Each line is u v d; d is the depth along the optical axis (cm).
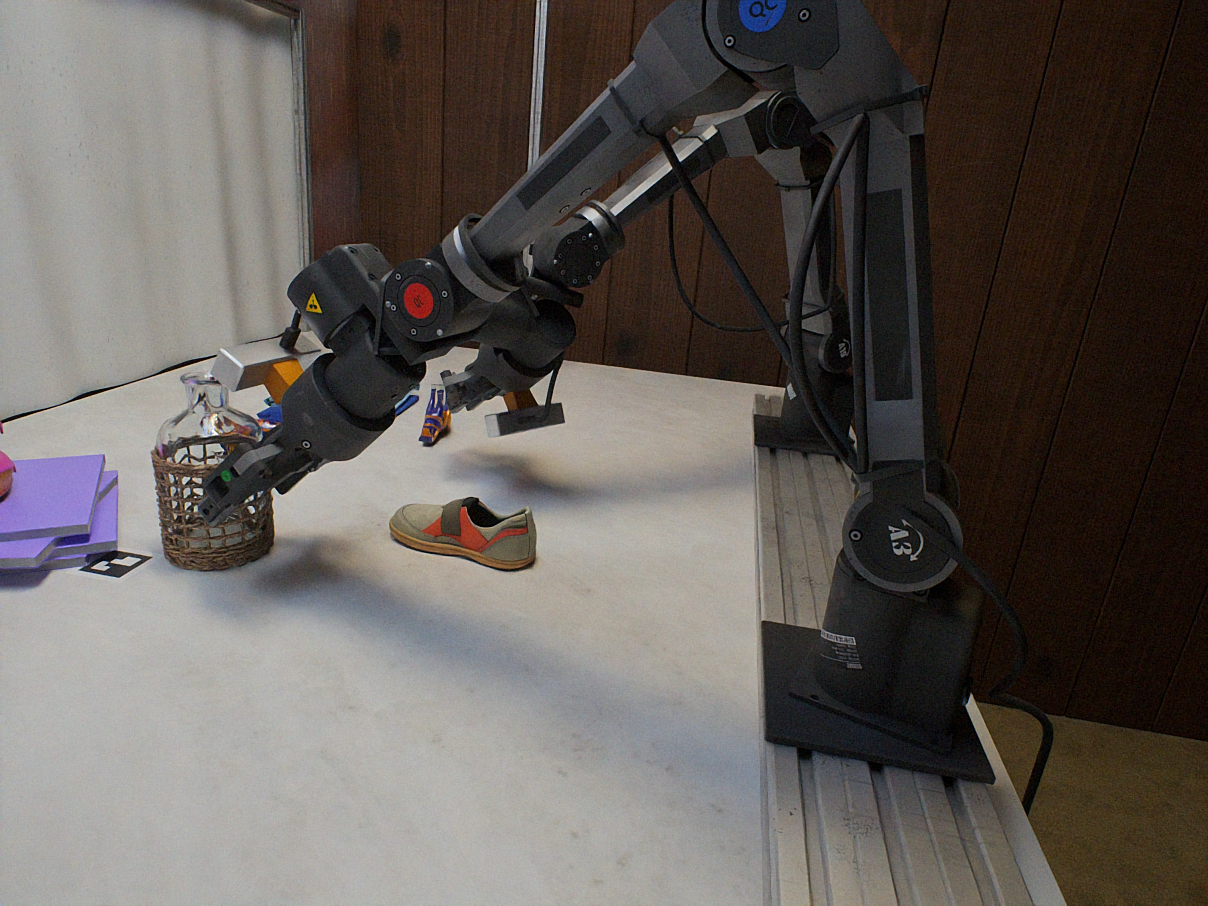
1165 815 147.0
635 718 51.8
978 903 35.5
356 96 174.3
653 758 48.4
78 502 67.0
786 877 36.0
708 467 99.6
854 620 45.5
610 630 61.7
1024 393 153.4
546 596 65.8
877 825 39.4
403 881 38.6
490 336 73.7
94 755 44.7
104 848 38.9
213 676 52.2
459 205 161.8
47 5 92.1
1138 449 152.9
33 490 68.4
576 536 77.3
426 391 121.7
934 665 44.3
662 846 42.0
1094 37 133.4
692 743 50.0
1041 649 169.3
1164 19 130.9
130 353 112.5
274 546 70.0
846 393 98.0
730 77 40.5
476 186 160.0
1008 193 143.1
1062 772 156.0
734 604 67.2
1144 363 147.9
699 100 42.0
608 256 77.0
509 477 90.6
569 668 56.5
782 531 74.6
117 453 87.4
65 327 101.7
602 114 44.2
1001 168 142.0
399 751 47.1
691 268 157.4
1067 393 152.2
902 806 40.8
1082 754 161.8
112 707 48.6
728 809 44.9
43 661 52.2
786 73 40.2
